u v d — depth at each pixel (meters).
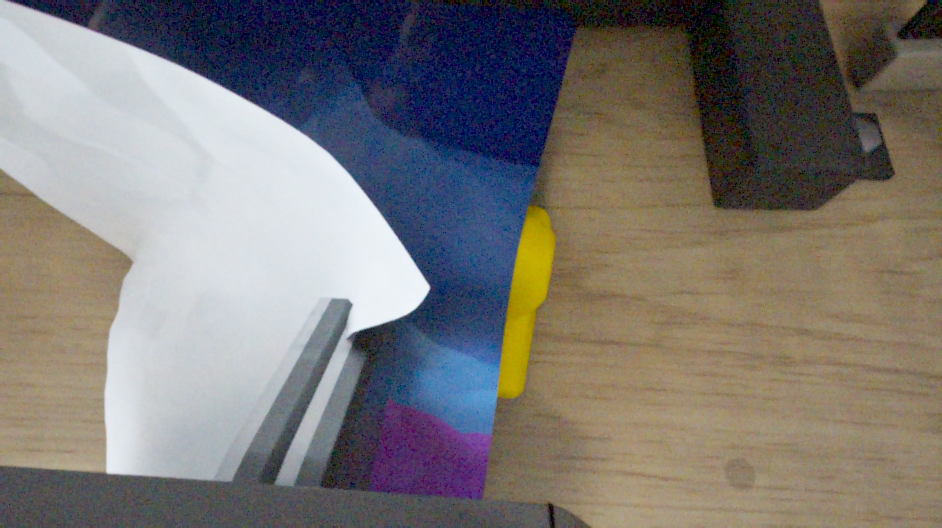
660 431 0.163
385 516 0.063
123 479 0.066
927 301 0.177
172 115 0.099
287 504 0.064
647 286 0.181
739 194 0.180
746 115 0.172
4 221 0.196
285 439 0.086
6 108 0.112
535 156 0.134
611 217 0.192
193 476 0.134
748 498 0.155
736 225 0.189
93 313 0.181
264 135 0.092
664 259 0.185
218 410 0.142
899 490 0.155
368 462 0.106
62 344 0.177
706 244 0.187
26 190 0.201
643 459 0.160
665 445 0.161
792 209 0.188
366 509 0.064
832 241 0.186
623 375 0.170
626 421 0.164
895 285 0.179
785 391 0.167
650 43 0.223
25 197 0.200
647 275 0.183
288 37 0.174
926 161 0.198
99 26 0.171
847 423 0.162
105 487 0.065
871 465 0.158
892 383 0.167
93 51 0.084
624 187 0.196
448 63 0.152
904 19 0.226
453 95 0.148
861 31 0.224
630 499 0.155
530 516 0.064
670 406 0.166
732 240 0.187
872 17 0.226
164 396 0.143
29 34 0.084
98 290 0.185
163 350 0.151
